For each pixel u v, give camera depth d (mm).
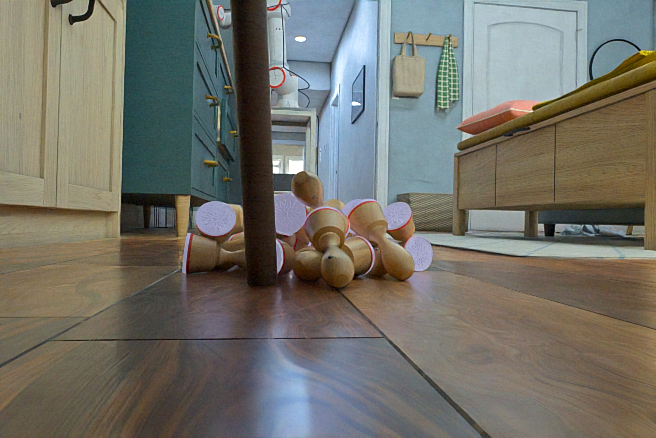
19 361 175
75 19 951
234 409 135
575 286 432
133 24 1427
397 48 4171
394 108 4163
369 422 128
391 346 208
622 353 203
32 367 168
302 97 8814
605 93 1296
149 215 2701
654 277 525
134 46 1427
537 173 1617
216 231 474
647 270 612
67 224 1032
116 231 1287
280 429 122
